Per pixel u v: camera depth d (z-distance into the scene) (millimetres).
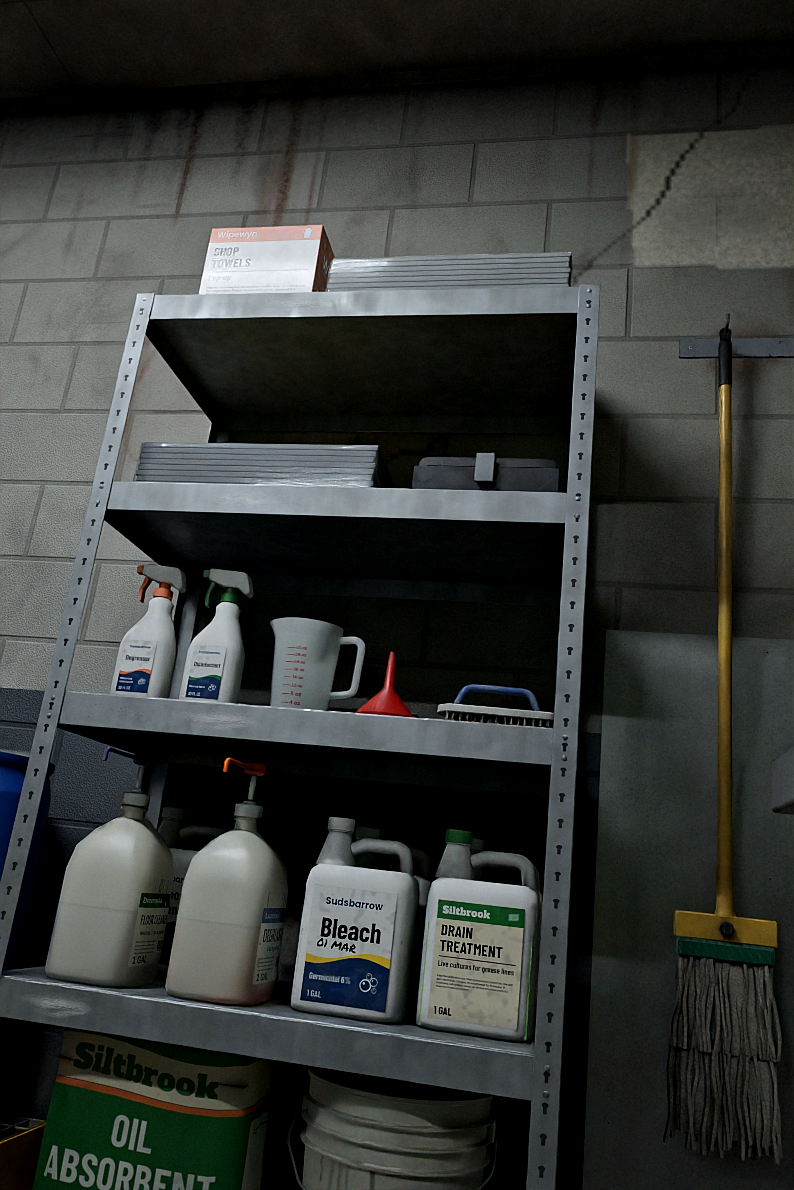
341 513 1583
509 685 1910
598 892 1749
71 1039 1502
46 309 2465
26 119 2716
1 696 2114
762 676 1823
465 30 2371
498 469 1608
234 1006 1388
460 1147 1349
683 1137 1597
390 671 1569
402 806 1869
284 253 1904
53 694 1567
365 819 1874
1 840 1681
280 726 1479
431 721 1437
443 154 2393
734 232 2161
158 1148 1410
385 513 1568
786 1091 1591
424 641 1974
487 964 1384
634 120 2318
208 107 2599
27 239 2560
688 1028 1586
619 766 1816
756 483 1955
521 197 2304
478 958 1389
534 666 1914
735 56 2326
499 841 1813
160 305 1801
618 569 1949
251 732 1485
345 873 1459
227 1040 1339
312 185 2439
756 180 2196
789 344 2040
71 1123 1448
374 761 1891
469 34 2381
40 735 1547
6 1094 1826
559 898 1318
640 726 1834
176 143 2576
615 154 2295
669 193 2229
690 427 2023
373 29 2398
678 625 1887
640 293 2155
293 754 1927
